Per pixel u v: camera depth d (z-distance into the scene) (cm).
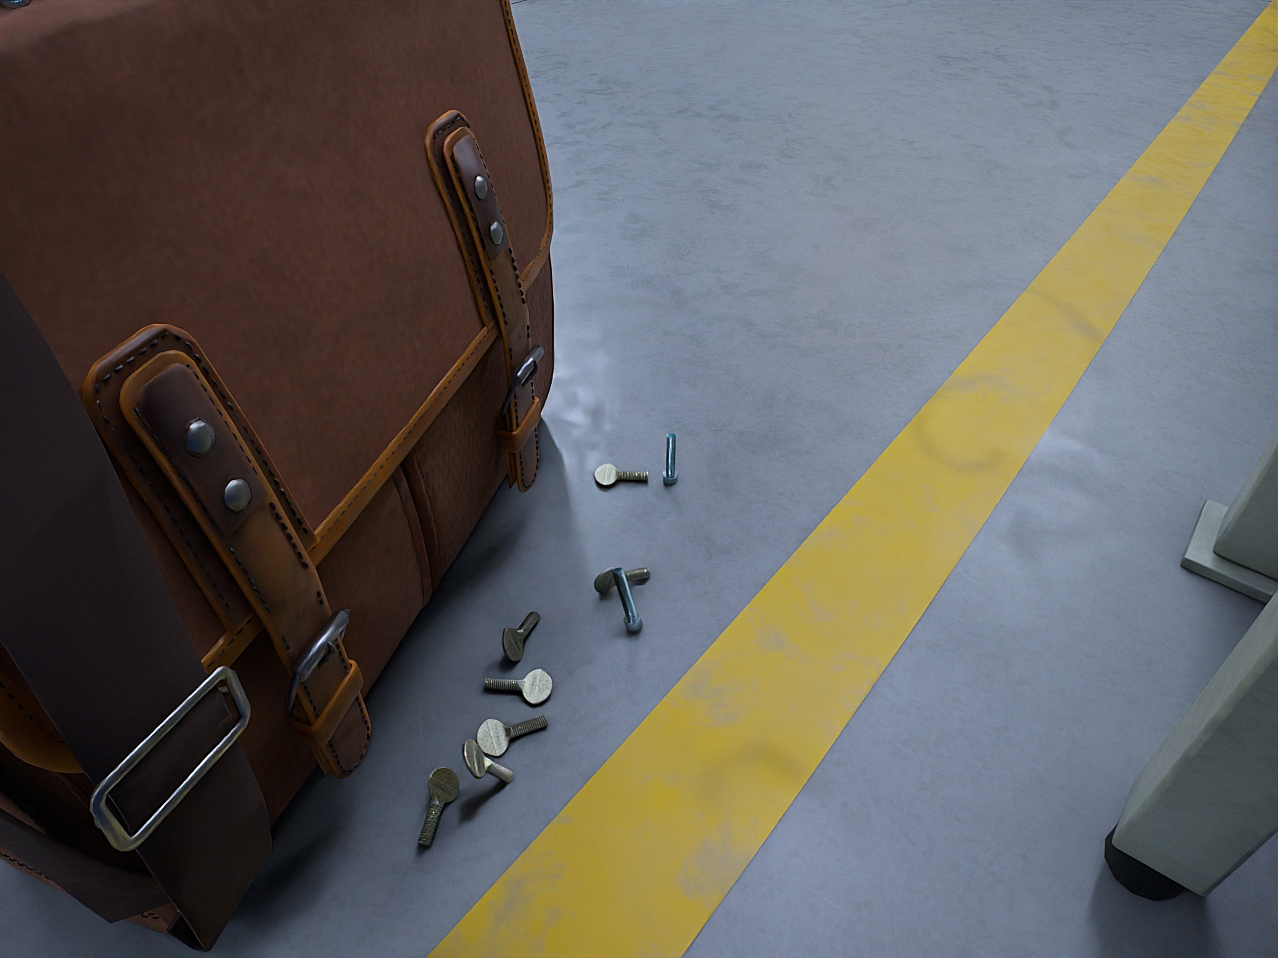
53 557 20.2
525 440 47.1
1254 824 28.5
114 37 22.4
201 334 25.7
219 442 25.6
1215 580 47.6
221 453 25.7
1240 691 26.2
